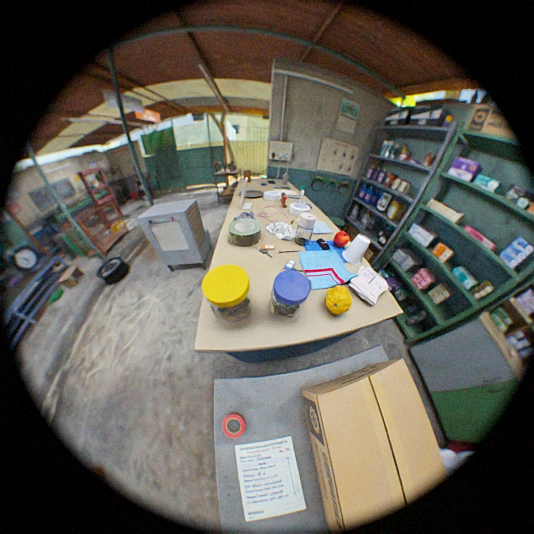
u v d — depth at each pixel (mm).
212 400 660
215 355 890
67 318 712
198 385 714
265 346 238
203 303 292
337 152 1250
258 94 1725
